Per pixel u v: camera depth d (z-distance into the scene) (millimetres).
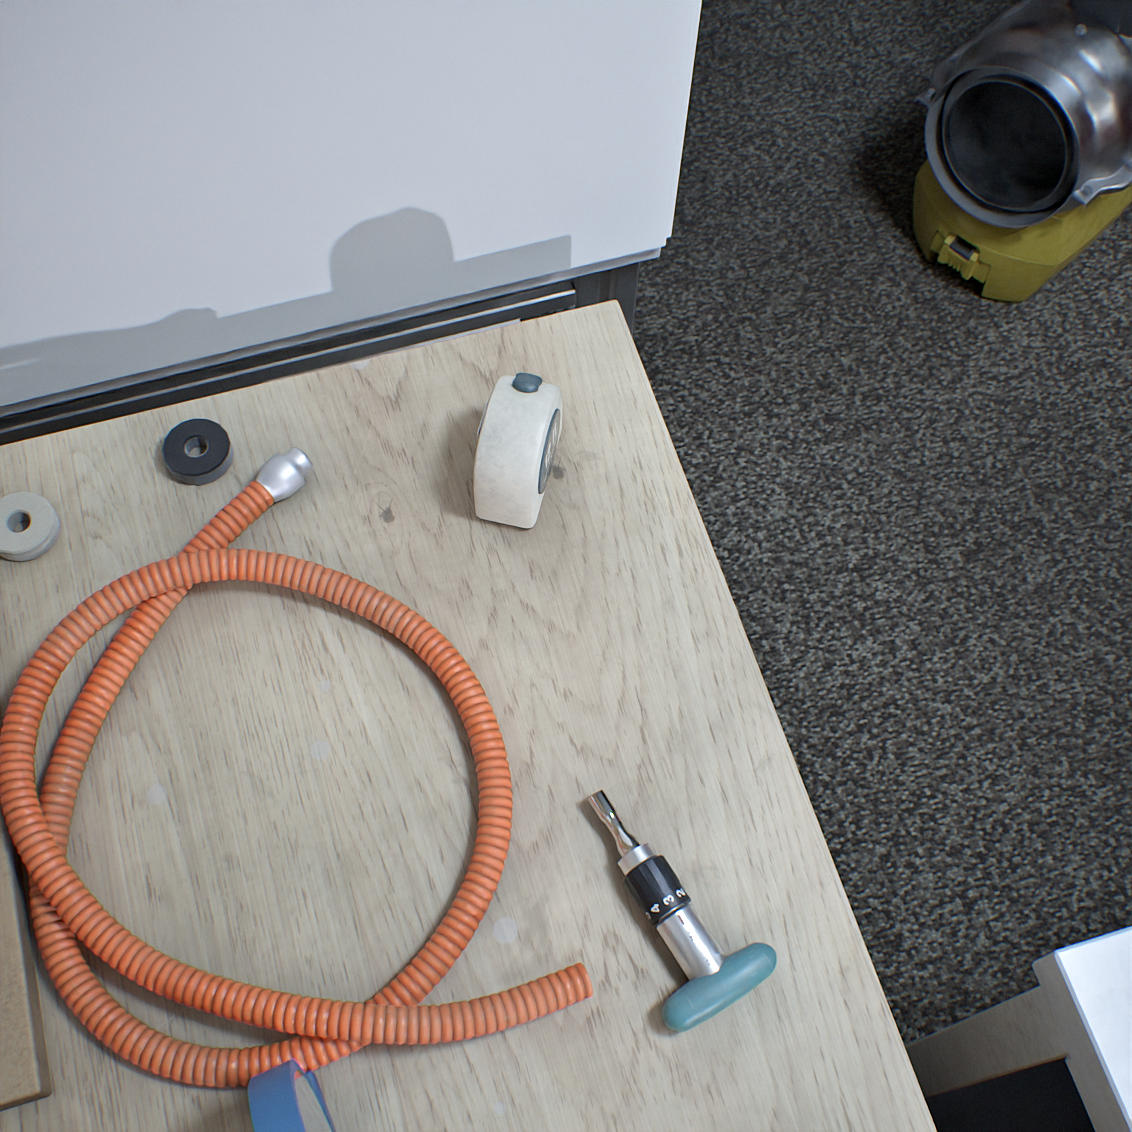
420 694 708
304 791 685
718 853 676
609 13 697
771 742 700
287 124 698
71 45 617
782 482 1681
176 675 710
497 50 697
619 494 760
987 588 1625
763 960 632
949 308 1797
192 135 685
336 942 654
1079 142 1487
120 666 695
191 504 752
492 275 860
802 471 1688
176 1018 638
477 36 684
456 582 735
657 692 711
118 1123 618
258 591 731
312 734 698
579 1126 621
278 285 806
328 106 695
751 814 684
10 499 738
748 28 2003
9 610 723
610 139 782
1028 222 1601
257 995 615
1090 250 1842
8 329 769
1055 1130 1157
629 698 709
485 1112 623
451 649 702
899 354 1764
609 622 727
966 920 1458
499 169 776
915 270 1822
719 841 678
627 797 687
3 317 759
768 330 1776
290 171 727
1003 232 1677
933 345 1771
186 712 701
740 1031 640
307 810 681
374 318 872
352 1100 624
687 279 1809
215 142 694
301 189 742
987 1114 1161
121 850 671
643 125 780
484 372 793
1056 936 1453
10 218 697
